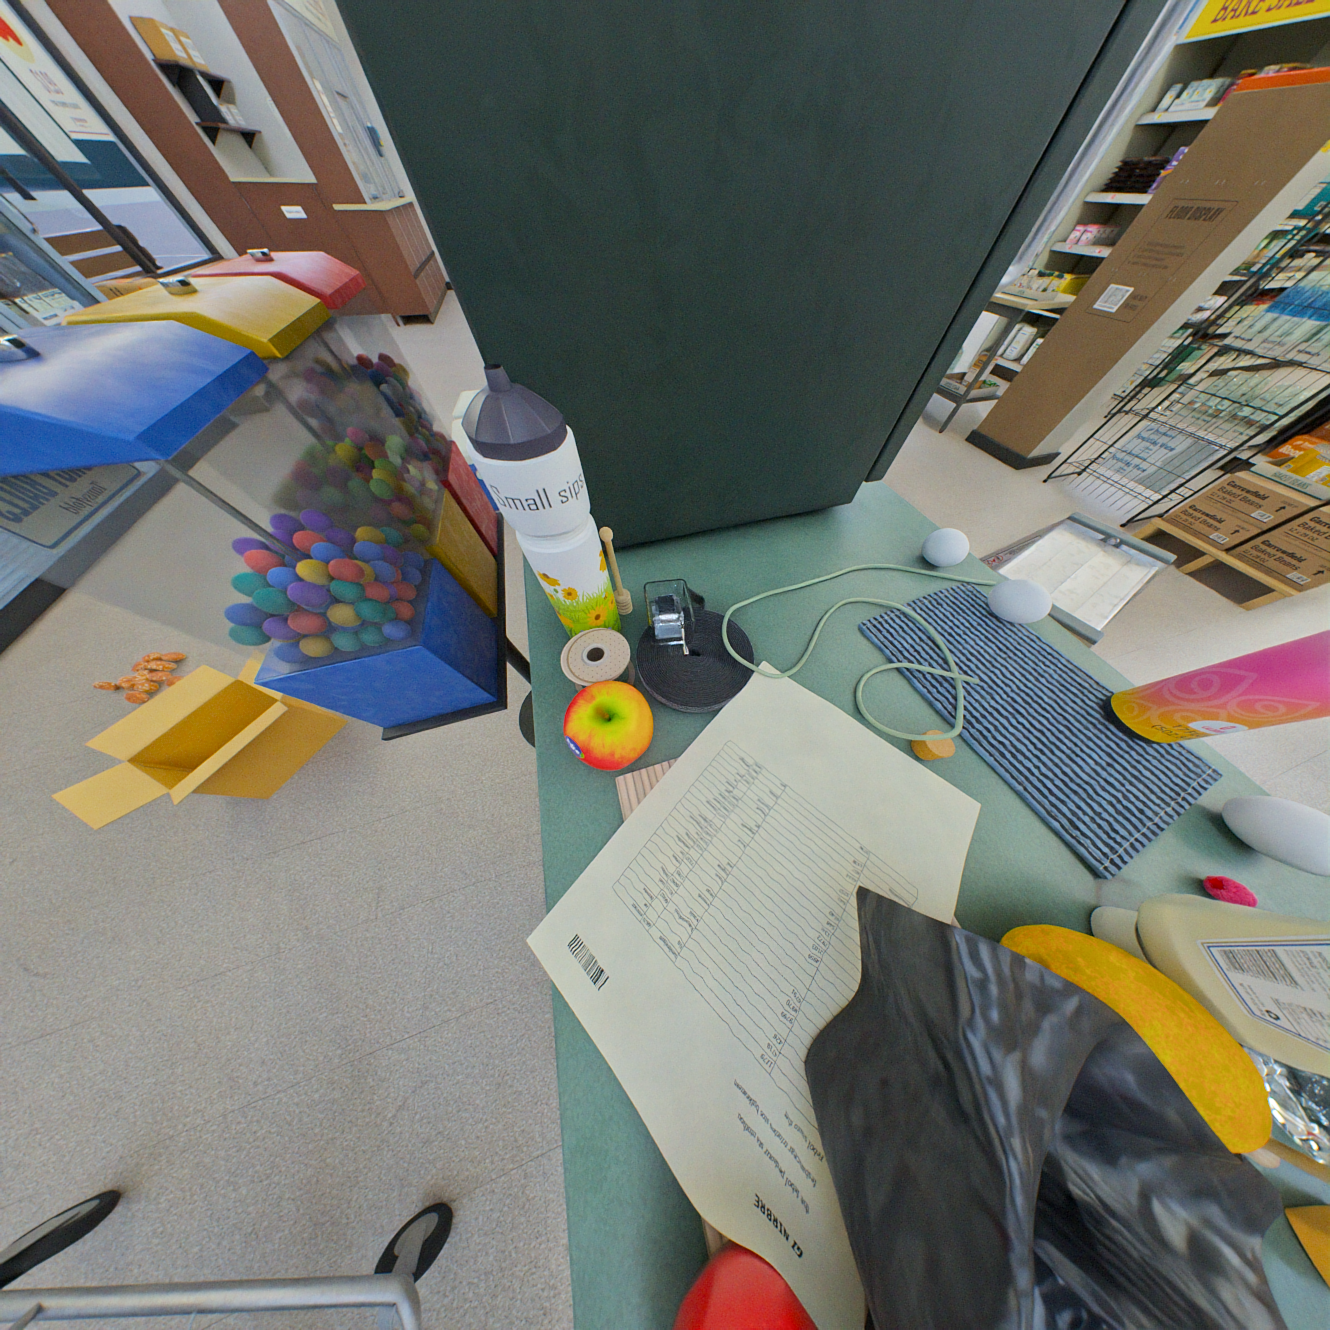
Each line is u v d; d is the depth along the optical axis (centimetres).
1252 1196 14.4
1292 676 19.8
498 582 65.1
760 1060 17.2
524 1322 57.8
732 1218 13.8
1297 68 189.0
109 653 135.2
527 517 18.3
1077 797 24.8
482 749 114.9
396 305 406.2
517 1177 66.1
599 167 17.1
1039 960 16.6
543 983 82.0
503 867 95.5
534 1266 60.8
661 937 19.9
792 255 22.2
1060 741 27.3
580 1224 14.7
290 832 99.8
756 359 26.8
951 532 37.0
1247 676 21.3
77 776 108.0
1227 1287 13.0
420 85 14.1
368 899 90.9
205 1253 61.0
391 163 445.5
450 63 13.9
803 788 24.9
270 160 419.8
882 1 15.6
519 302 20.2
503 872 94.8
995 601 33.7
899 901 21.0
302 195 330.0
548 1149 68.1
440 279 509.8
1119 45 18.9
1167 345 251.7
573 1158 15.7
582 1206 14.9
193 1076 72.9
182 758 98.3
